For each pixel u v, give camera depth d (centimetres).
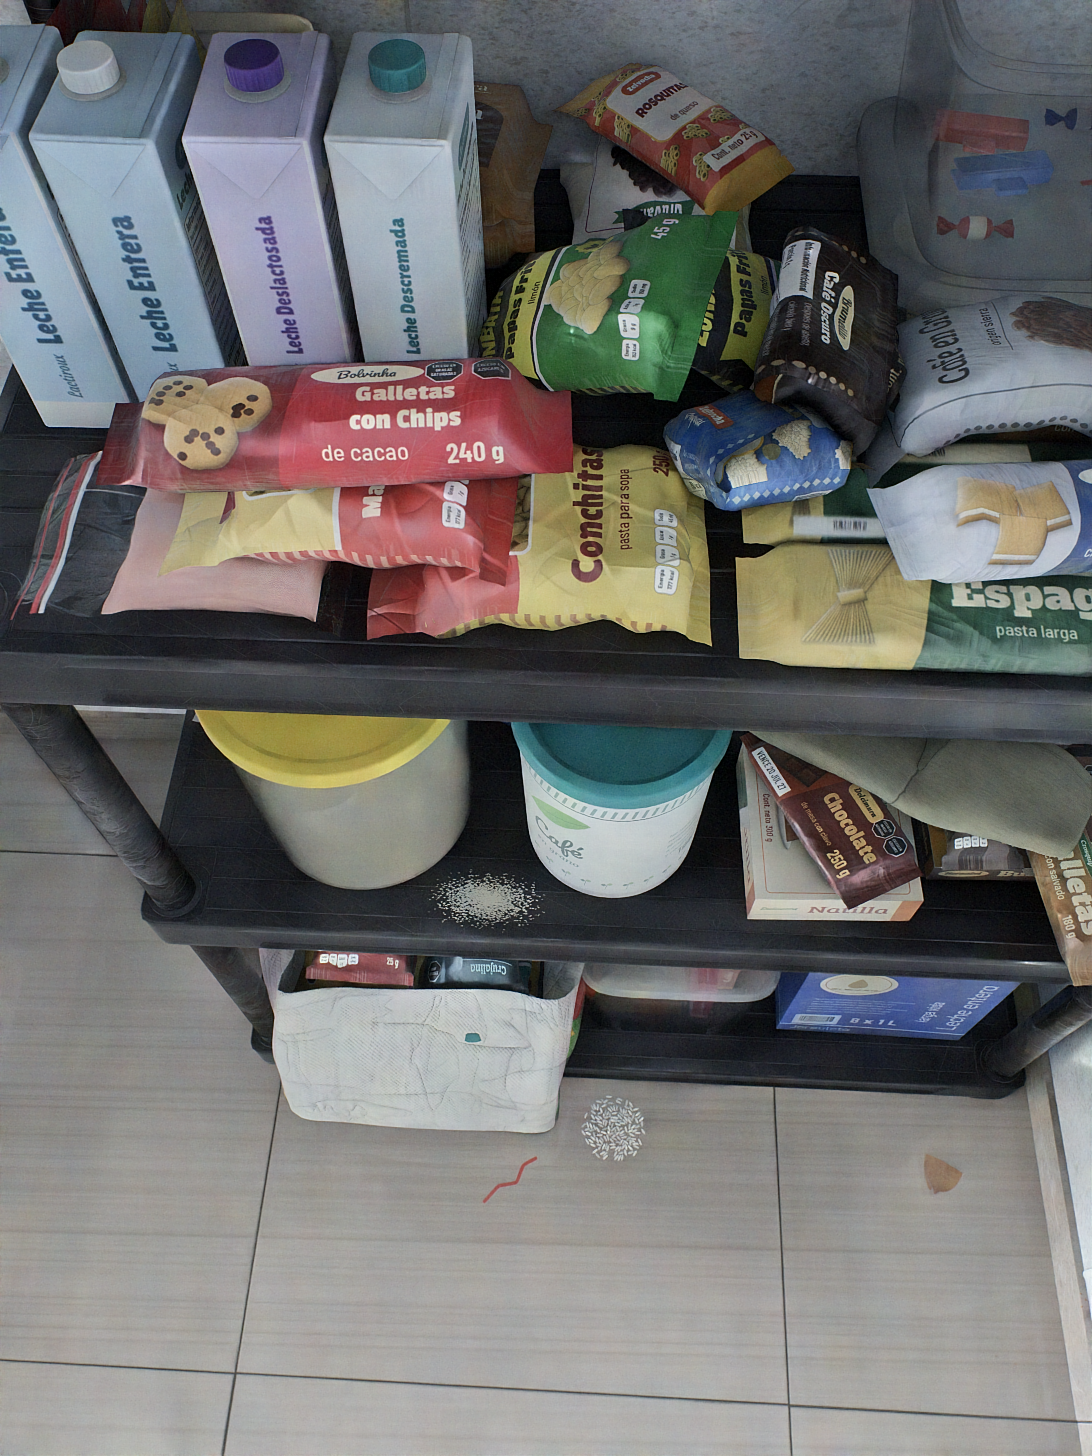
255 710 69.9
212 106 57.3
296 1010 119.5
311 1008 119.7
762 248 82.1
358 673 65.7
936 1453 125.4
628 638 65.9
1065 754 104.0
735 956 104.1
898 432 64.7
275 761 83.8
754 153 70.9
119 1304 133.3
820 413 64.2
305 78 58.3
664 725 69.0
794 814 100.5
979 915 102.8
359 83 58.2
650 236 60.2
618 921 102.8
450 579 62.7
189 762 111.2
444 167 56.9
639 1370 129.5
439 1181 139.5
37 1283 134.4
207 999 150.7
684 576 62.9
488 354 67.2
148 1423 127.4
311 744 84.8
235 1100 144.4
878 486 67.7
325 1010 120.3
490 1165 140.3
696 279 60.3
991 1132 141.7
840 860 98.2
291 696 68.9
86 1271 135.0
